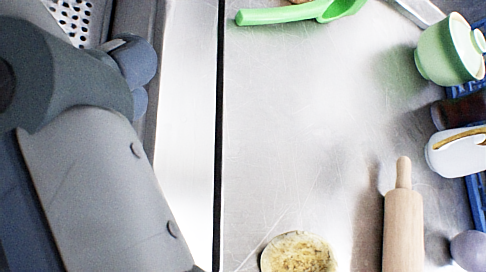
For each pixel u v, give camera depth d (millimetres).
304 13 380
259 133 329
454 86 638
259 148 324
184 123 284
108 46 83
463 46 533
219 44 340
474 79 548
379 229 406
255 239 294
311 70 406
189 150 280
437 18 735
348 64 461
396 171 436
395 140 484
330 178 375
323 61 427
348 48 472
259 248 294
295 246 280
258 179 313
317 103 396
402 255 365
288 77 377
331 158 385
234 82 327
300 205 337
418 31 648
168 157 267
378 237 400
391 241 379
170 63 291
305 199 343
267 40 372
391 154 467
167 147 269
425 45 563
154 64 93
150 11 323
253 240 292
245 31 355
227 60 329
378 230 404
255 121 330
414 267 358
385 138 469
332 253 272
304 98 384
